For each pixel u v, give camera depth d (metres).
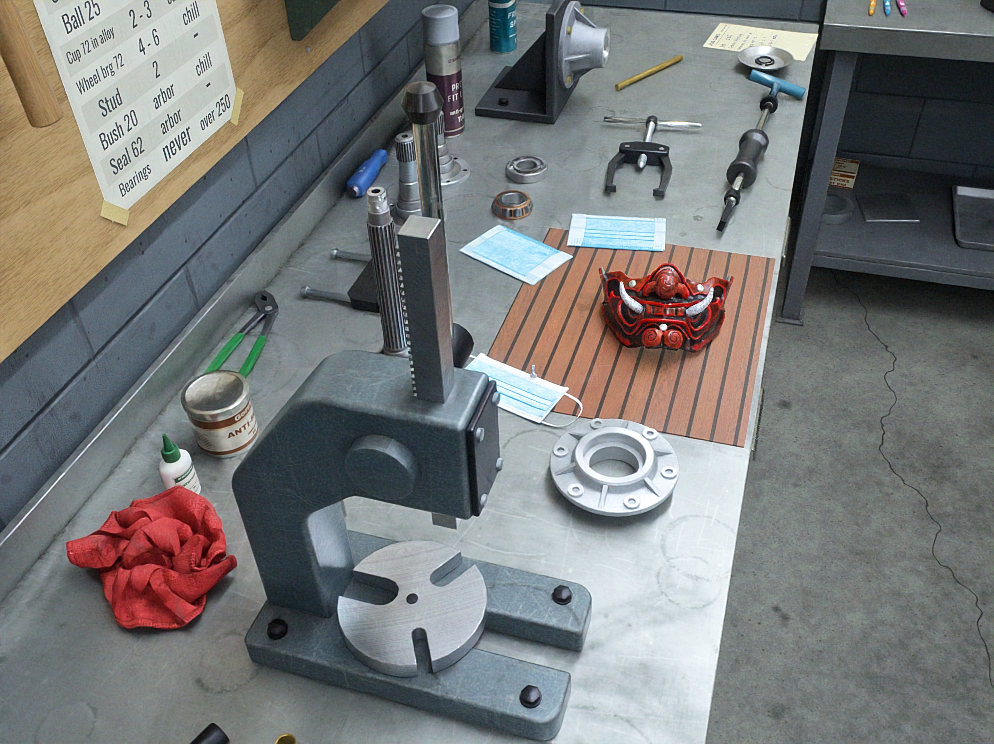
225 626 0.991
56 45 0.977
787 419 2.471
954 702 1.867
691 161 1.692
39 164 0.984
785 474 2.327
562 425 1.198
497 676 0.897
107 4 1.038
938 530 2.184
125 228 1.130
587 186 1.640
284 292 1.434
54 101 0.901
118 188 1.104
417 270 0.651
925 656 1.943
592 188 1.634
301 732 0.899
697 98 1.880
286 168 1.509
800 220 2.612
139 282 1.203
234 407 1.131
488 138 1.784
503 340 1.327
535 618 0.944
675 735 0.885
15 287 0.981
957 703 1.865
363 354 0.776
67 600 1.023
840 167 2.897
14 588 1.037
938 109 2.938
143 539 0.997
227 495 1.128
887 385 2.556
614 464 1.145
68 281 1.053
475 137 1.789
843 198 2.804
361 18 1.630
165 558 1.009
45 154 0.989
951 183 2.902
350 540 1.026
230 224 1.381
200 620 0.997
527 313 1.372
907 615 2.017
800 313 2.790
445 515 0.785
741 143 1.672
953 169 3.042
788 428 2.446
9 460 1.041
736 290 1.397
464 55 2.076
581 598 0.960
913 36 2.151
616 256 1.474
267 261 1.437
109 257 1.111
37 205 0.990
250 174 1.410
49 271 1.023
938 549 2.143
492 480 0.799
